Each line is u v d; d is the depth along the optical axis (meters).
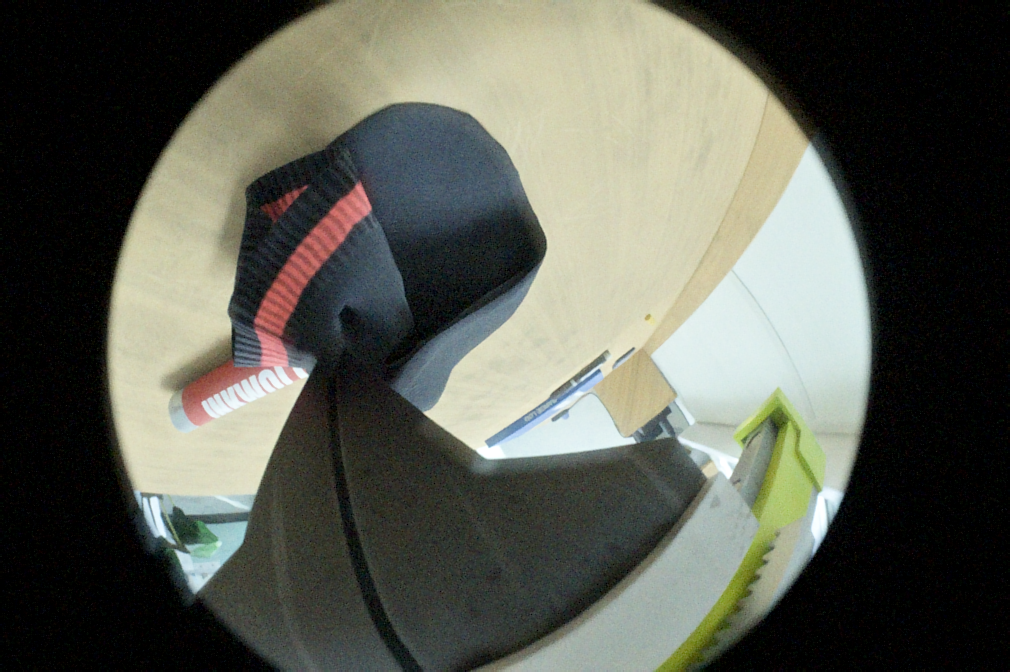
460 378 0.192
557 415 1.229
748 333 0.305
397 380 0.061
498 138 0.058
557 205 0.093
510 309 0.091
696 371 0.600
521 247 0.092
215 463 0.095
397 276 0.060
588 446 1.403
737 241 0.220
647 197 0.115
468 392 0.229
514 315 0.154
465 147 0.055
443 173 0.059
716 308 0.372
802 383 0.191
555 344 0.247
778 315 0.211
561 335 0.234
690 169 0.106
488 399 0.285
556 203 0.092
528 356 0.233
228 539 1.747
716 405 0.558
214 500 1.543
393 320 0.062
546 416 0.655
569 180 0.084
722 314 0.361
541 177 0.077
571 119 0.059
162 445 0.052
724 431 0.514
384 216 0.061
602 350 0.431
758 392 0.332
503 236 0.087
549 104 0.052
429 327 0.085
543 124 0.058
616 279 0.192
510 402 0.364
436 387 0.078
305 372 0.071
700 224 0.193
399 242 0.069
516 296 0.085
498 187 0.071
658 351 0.826
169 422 0.051
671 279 0.305
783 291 0.183
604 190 0.096
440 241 0.075
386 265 0.055
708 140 0.085
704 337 0.471
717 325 0.396
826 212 0.061
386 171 0.050
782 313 0.201
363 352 0.060
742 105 0.056
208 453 0.084
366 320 0.060
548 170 0.076
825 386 0.136
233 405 0.058
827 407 0.134
